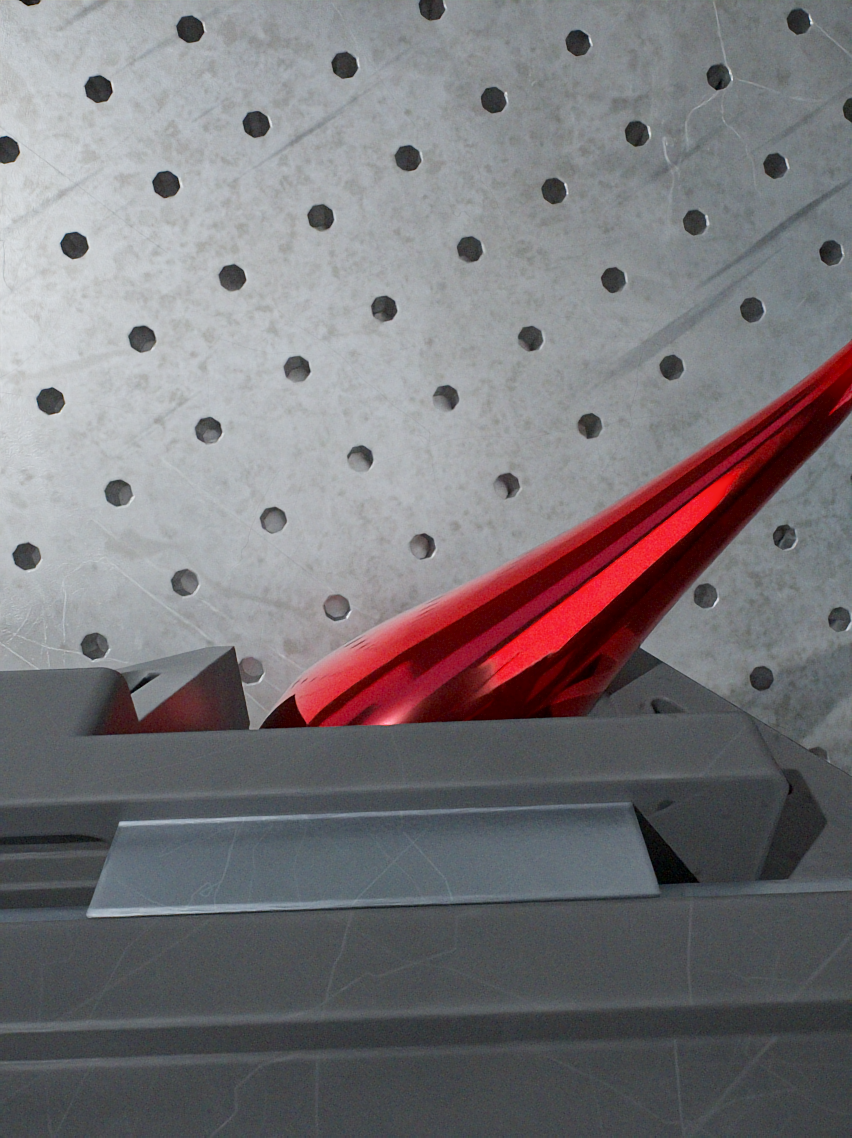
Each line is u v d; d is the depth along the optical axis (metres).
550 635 0.098
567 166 0.188
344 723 0.099
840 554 0.197
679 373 0.194
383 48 0.183
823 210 0.194
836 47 0.193
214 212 0.181
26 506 0.178
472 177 0.186
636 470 0.191
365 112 0.183
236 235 0.181
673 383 0.192
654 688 0.107
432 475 0.187
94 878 0.066
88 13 0.177
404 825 0.060
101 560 0.180
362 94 0.183
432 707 0.097
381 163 0.184
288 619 0.184
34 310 0.177
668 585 0.099
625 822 0.059
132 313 0.179
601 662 0.100
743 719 0.065
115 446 0.180
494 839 0.059
